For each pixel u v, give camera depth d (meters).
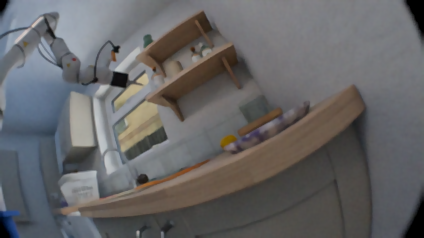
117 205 0.204
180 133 0.870
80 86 1.362
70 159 1.077
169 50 0.915
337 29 0.092
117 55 1.254
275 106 0.608
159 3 1.037
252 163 0.143
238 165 0.147
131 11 0.966
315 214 0.139
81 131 1.046
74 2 0.506
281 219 0.158
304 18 0.137
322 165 0.144
